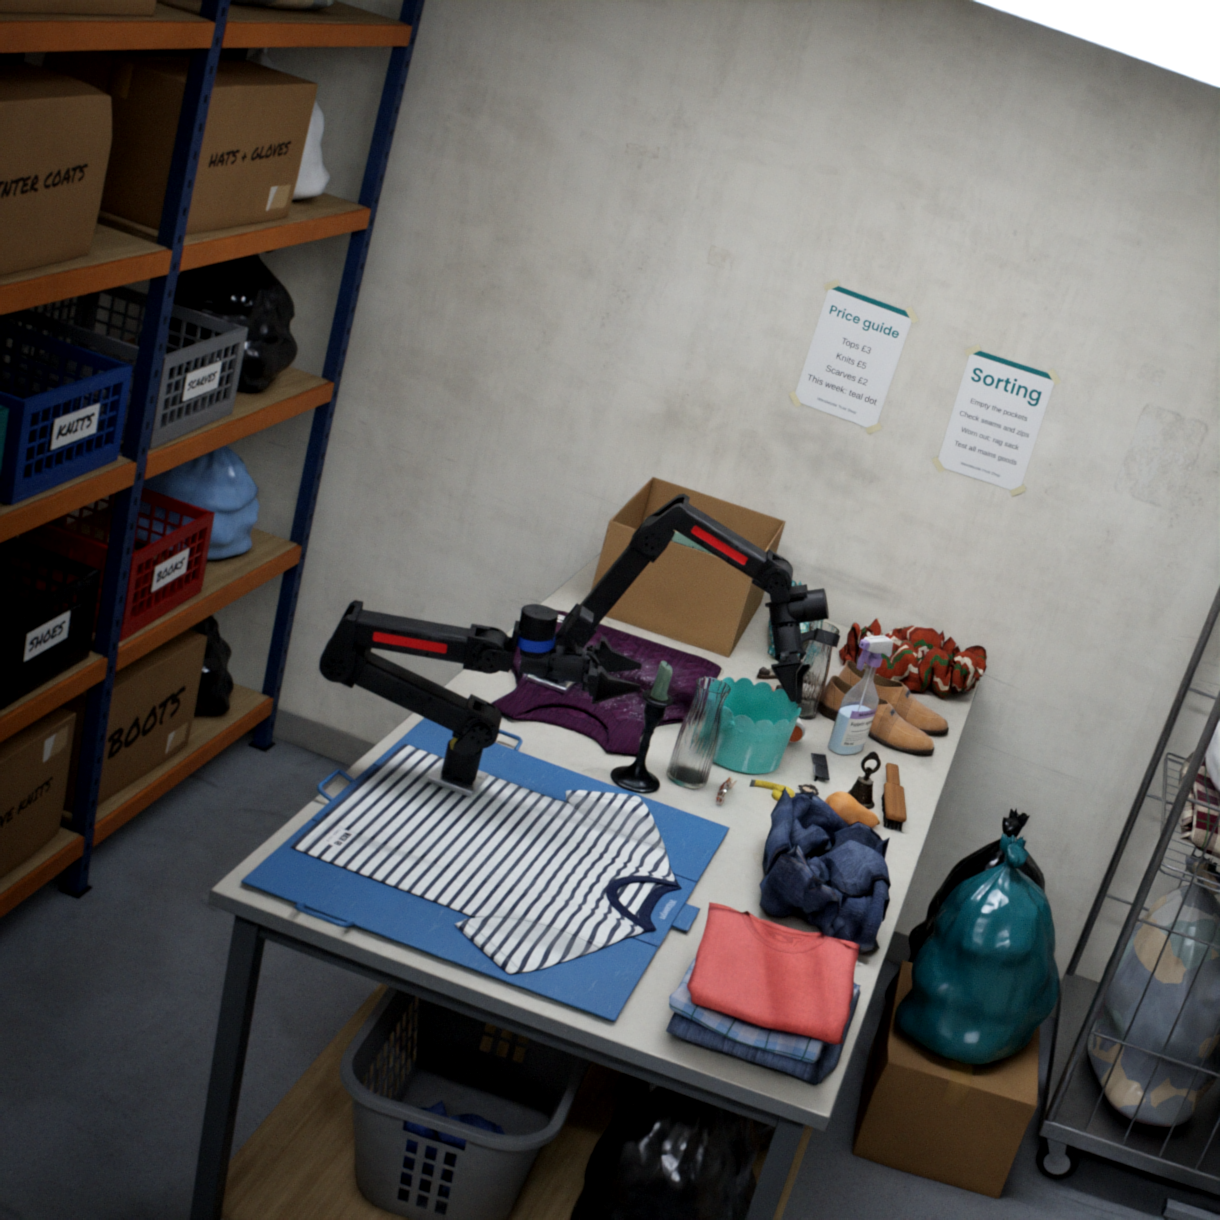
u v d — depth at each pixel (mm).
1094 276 4028
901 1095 3788
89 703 3549
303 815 2771
